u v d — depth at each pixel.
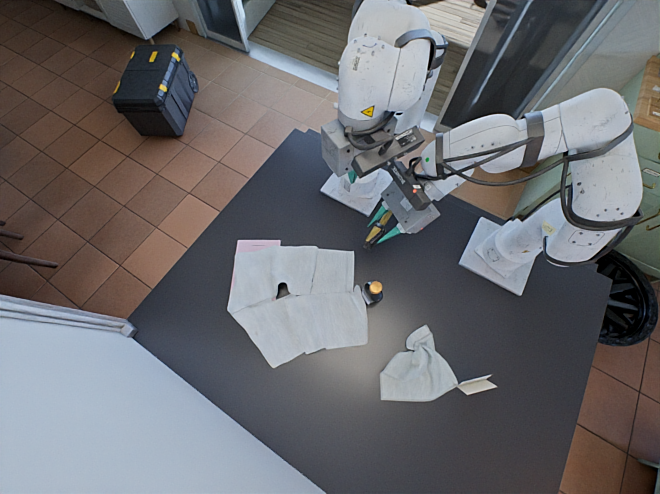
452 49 2.385
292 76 2.285
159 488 0.357
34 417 0.336
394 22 0.367
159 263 1.667
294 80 2.266
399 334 0.769
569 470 1.241
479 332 0.767
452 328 0.772
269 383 0.727
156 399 0.557
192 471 0.426
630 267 1.318
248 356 0.754
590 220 0.427
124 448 0.383
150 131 1.969
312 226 0.903
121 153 2.005
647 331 1.199
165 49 1.922
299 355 0.753
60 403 0.384
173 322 0.793
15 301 0.499
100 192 1.875
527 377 0.721
